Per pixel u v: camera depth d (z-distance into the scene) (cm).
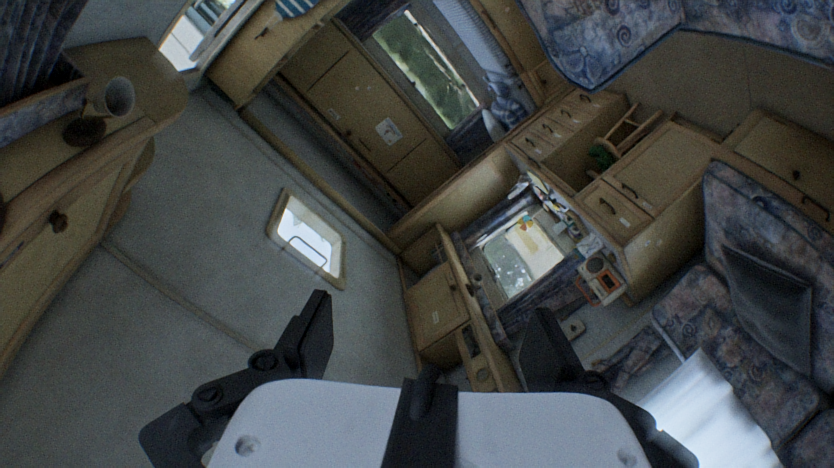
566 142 178.0
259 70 144.8
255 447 5.3
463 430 6.2
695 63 95.7
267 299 113.1
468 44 225.9
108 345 52.5
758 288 62.3
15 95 20.5
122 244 70.4
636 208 119.8
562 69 60.8
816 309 46.8
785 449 48.5
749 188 65.7
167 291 77.0
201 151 127.3
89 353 46.9
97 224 55.7
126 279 66.5
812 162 51.7
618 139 182.3
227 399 8.0
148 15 56.8
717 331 89.2
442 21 234.2
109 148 39.8
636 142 185.6
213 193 120.2
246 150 162.6
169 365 64.8
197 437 7.0
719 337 87.5
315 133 267.6
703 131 116.0
